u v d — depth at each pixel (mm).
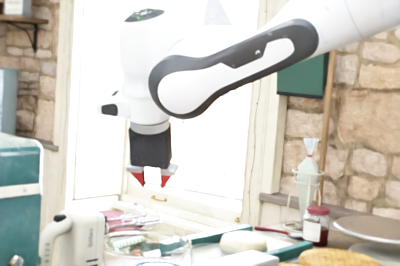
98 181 3743
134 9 3758
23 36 3921
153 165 1173
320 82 2482
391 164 2433
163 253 1752
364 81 2491
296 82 2552
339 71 2558
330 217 2546
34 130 3889
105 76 3689
